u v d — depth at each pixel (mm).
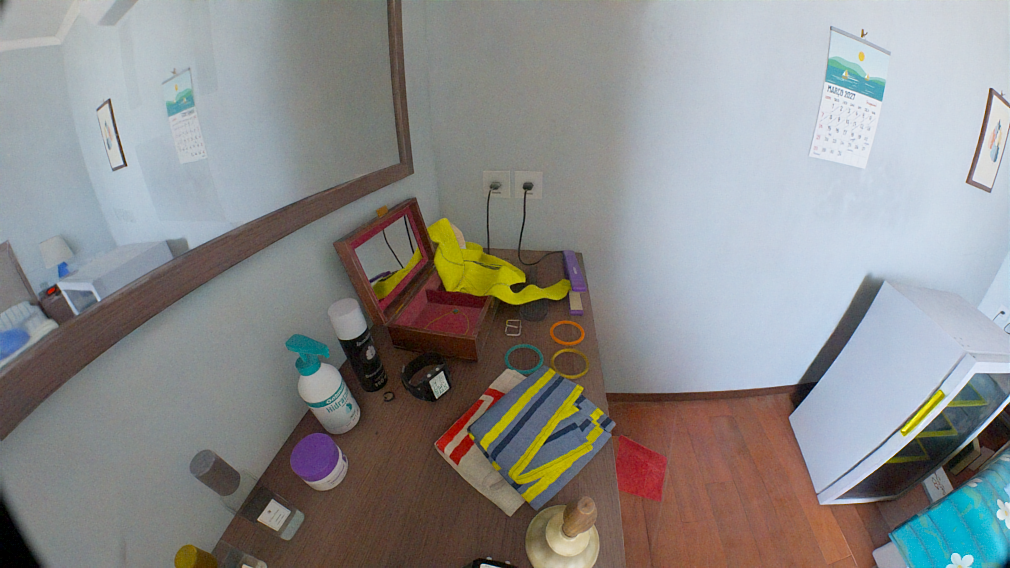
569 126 758
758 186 755
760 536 626
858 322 930
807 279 871
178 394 176
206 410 203
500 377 439
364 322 373
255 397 271
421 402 398
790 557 526
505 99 743
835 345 1002
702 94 668
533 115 755
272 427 290
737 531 666
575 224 889
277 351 316
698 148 736
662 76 664
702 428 1081
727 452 956
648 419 1161
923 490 475
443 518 251
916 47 425
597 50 657
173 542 118
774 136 680
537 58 684
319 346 276
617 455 1015
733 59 610
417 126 705
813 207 751
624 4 593
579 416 373
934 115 496
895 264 777
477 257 781
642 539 711
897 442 443
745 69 615
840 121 608
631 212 850
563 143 782
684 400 1227
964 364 304
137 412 131
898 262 770
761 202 775
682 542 678
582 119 746
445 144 817
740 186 765
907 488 475
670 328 1036
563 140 778
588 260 941
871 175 658
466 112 769
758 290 918
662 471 920
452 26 661
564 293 662
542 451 323
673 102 691
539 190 844
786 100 627
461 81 730
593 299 1009
